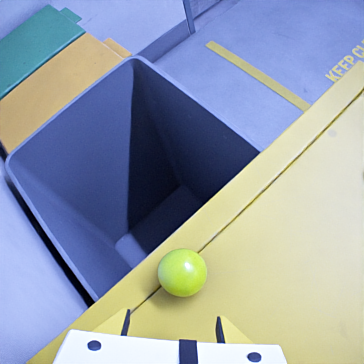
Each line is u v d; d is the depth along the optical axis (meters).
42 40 1.068
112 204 1.184
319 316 0.259
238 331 0.206
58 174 0.924
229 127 0.704
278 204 0.305
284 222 0.297
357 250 0.275
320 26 1.711
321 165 0.313
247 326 0.266
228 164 0.858
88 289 0.611
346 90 0.342
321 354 0.246
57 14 1.119
